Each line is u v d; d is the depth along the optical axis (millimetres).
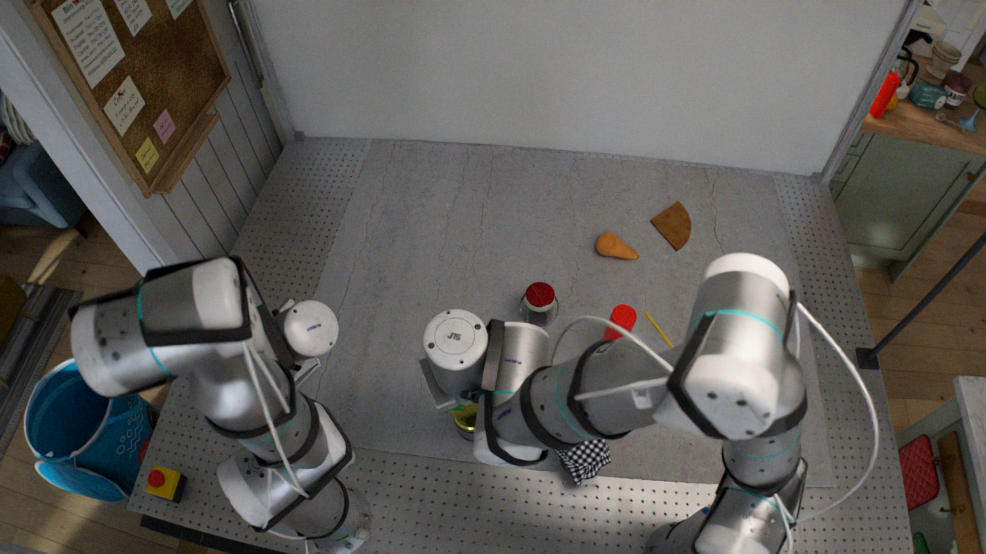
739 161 1694
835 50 1311
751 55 1379
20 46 857
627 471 1168
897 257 2248
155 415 1791
